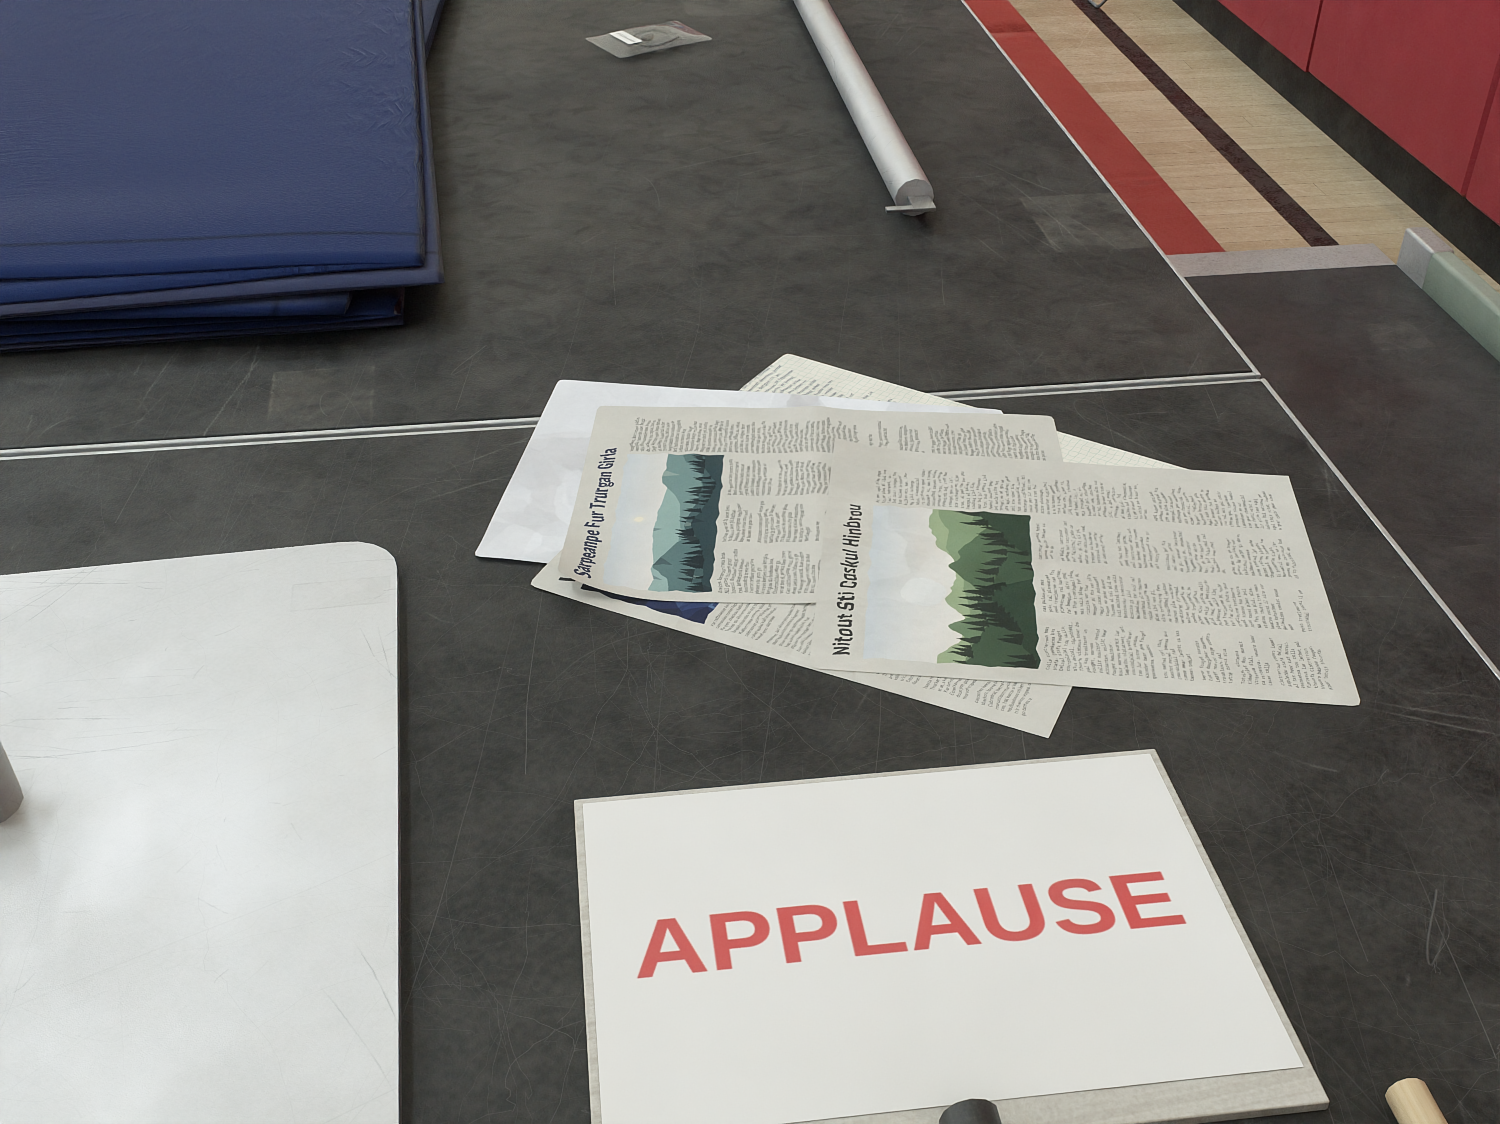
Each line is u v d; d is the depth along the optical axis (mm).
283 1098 606
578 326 1141
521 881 709
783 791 748
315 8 1606
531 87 1544
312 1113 601
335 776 749
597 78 1565
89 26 1555
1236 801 752
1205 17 3644
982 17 3717
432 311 1159
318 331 1129
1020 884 701
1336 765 773
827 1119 605
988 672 827
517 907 697
